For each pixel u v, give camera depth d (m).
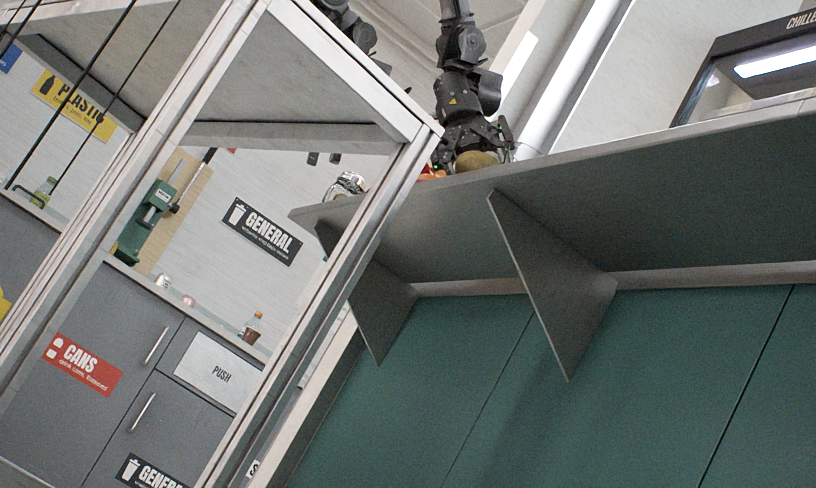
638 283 2.016
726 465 1.608
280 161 5.911
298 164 5.948
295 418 2.758
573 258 2.034
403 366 2.555
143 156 1.732
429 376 2.434
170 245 5.672
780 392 1.606
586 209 1.871
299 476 2.654
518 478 1.976
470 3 5.693
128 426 4.952
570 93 3.024
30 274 4.827
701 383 1.746
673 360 1.829
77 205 5.510
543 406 2.040
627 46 3.108
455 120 2.202
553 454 1.937
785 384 1.607
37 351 1.665
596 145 1.712
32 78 5.459
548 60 3.012
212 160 5.774
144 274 5.596
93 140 5.554
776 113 1.400
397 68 6.189
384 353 2.659
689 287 1.899
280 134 2.309
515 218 1.993
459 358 2.376
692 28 3.194
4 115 5.402
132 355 4.973
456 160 2.121
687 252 1.826
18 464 4.773
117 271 4.966
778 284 1.733
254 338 5.262
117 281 4.964
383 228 1.975
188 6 1.964
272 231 5.870
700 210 1.685
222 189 5.787
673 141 1.556
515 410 2.103
